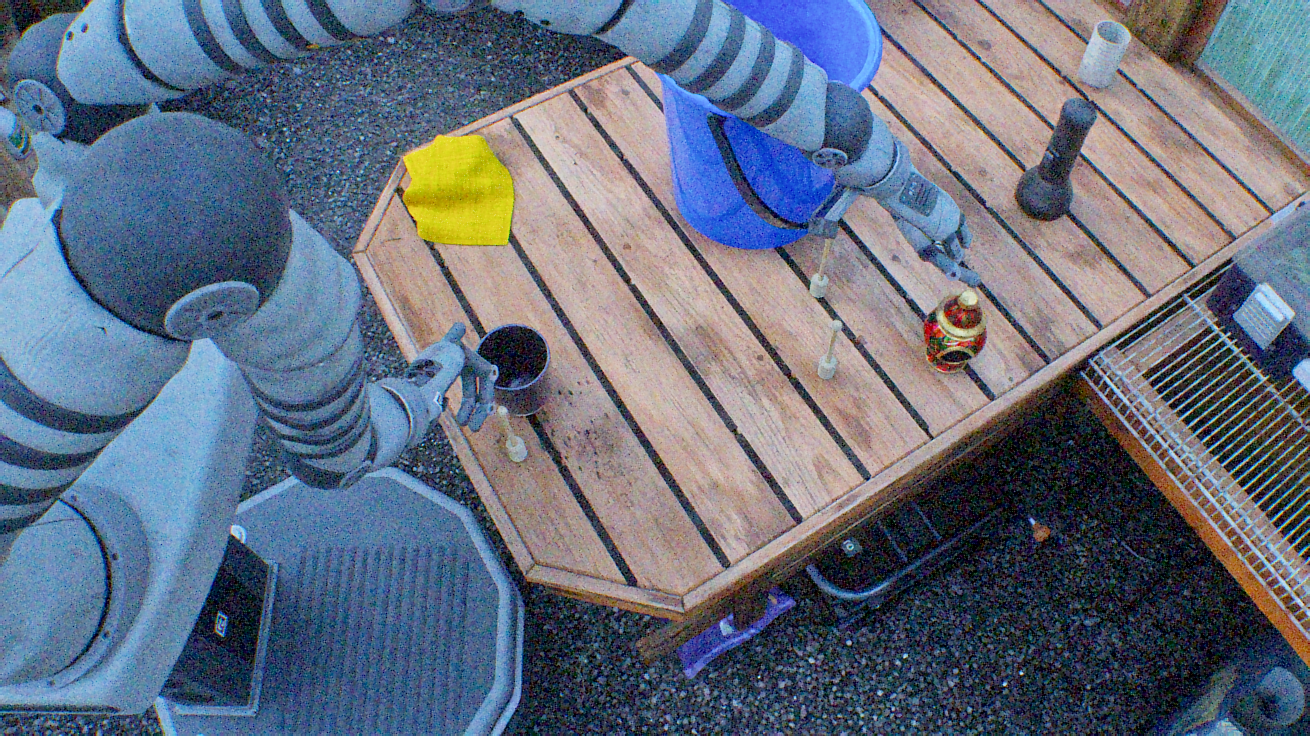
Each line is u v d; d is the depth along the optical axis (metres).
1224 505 1.105
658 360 1.159
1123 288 1.248
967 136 1.370
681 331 1.181
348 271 0.539
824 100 0.843
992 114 1.396
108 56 0.704
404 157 1.290
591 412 1.120
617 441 1.103
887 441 1.119
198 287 0.390
